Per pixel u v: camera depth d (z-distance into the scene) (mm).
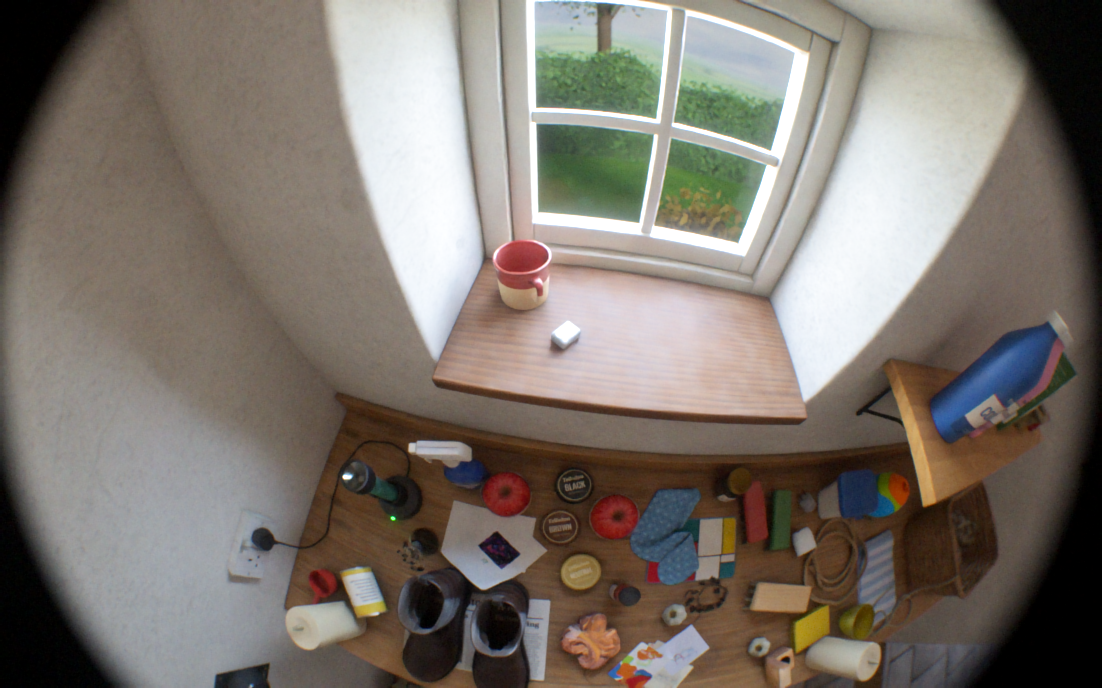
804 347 401
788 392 391
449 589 343
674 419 399
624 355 448
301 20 92
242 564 259
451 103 328
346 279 324
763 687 213
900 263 186
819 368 352
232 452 330
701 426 462
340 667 409
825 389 335
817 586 347
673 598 422
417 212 328
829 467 547
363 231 263
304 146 186
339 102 160
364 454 633
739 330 476
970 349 164
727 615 369
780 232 422
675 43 260
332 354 499
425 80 254
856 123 208
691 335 470
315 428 583
